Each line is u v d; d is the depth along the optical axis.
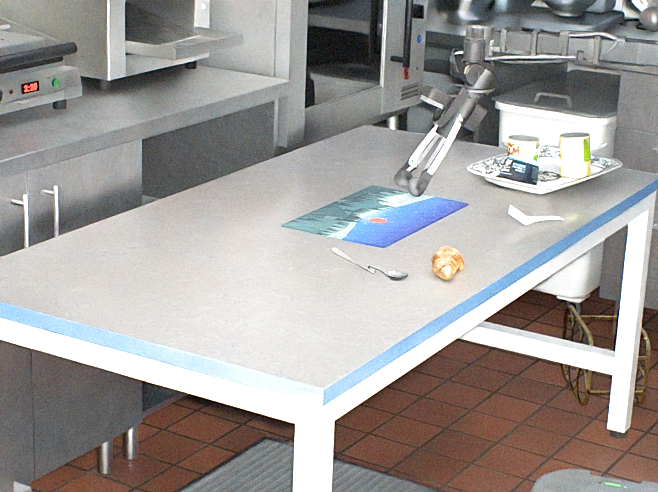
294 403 2.495
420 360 2.779
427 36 4.776
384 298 2.871
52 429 3.396
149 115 3.486
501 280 3.023
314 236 3.231
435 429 4.042
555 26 4.734
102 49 3.678
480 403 4.219
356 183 3.653
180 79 3.890
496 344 4.150
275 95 3.883
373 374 2.617
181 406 4.123
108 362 2.687
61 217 3.278
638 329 3.949
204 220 3.312
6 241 3.141
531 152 3.682
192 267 3.003
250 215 3.362
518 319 4.878
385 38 4.391
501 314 4.917
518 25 4.923
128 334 2.642
